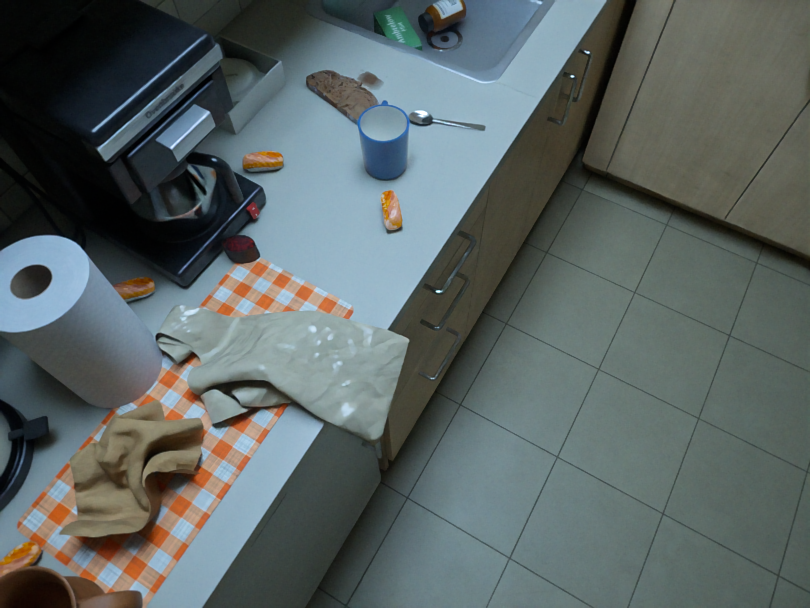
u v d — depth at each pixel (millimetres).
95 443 800
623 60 1764
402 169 1050
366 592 1595
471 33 1489
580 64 1482
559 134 1667
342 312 935
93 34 752
